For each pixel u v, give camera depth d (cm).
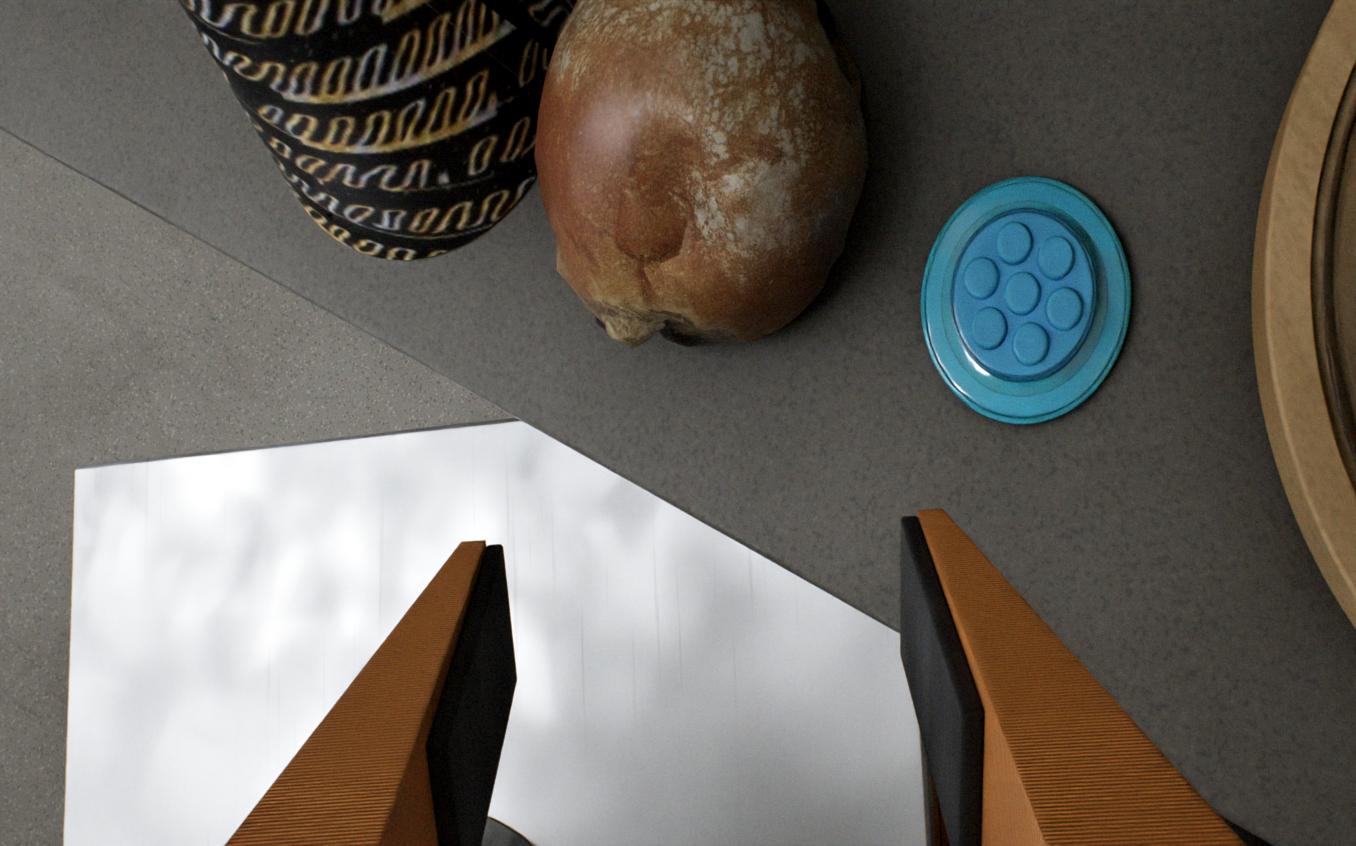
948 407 33.3
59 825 153.2
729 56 30.0
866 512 33.8
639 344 33.9
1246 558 30.5
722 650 42.8
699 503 35.4
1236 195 31.4
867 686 41.0
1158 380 31.6
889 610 33.3
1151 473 31.4
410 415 142.4
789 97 30.4
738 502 35.0
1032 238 32.1
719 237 31.0
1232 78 31.8
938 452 33.3
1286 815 29.7
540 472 45.8
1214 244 31.5
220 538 50.3
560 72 32.6
